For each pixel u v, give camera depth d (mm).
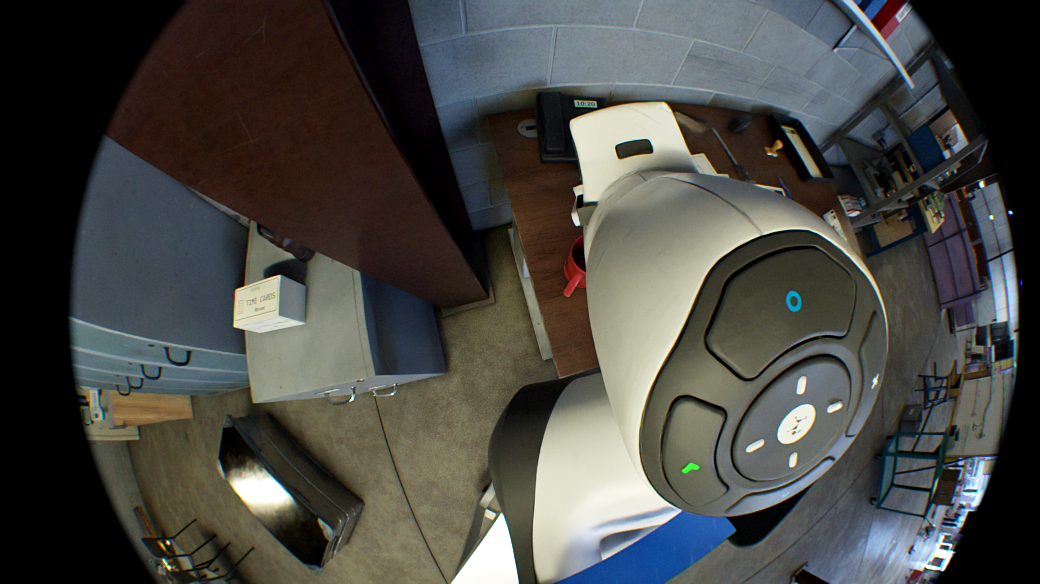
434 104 619
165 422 914
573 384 159
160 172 222
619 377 60
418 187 313
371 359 605
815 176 812
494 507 1186
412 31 384
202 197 431
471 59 522
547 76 637
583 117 153
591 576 93
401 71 476
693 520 97
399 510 1137
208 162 108
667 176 95
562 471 122
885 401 1454
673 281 51
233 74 65
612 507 113
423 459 1206
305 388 574
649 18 460
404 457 1198
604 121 150
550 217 667
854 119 756
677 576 1137
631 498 111
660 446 54
